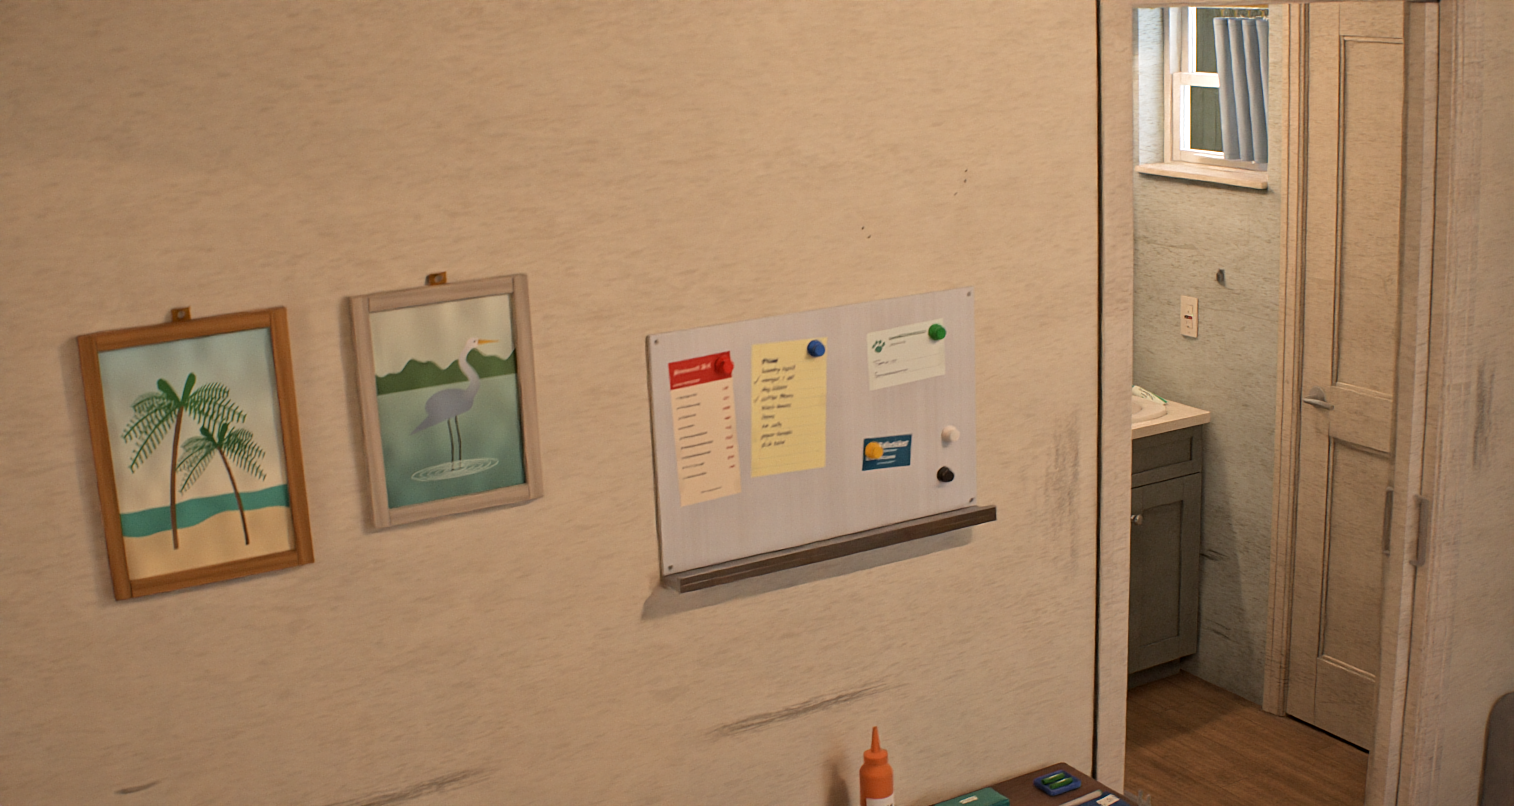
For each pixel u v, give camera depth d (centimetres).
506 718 244.0
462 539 235.2
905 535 265.1
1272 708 482.7
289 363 216.4
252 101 209.2
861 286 259.3
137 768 218.2
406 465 228.1
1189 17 489.6
